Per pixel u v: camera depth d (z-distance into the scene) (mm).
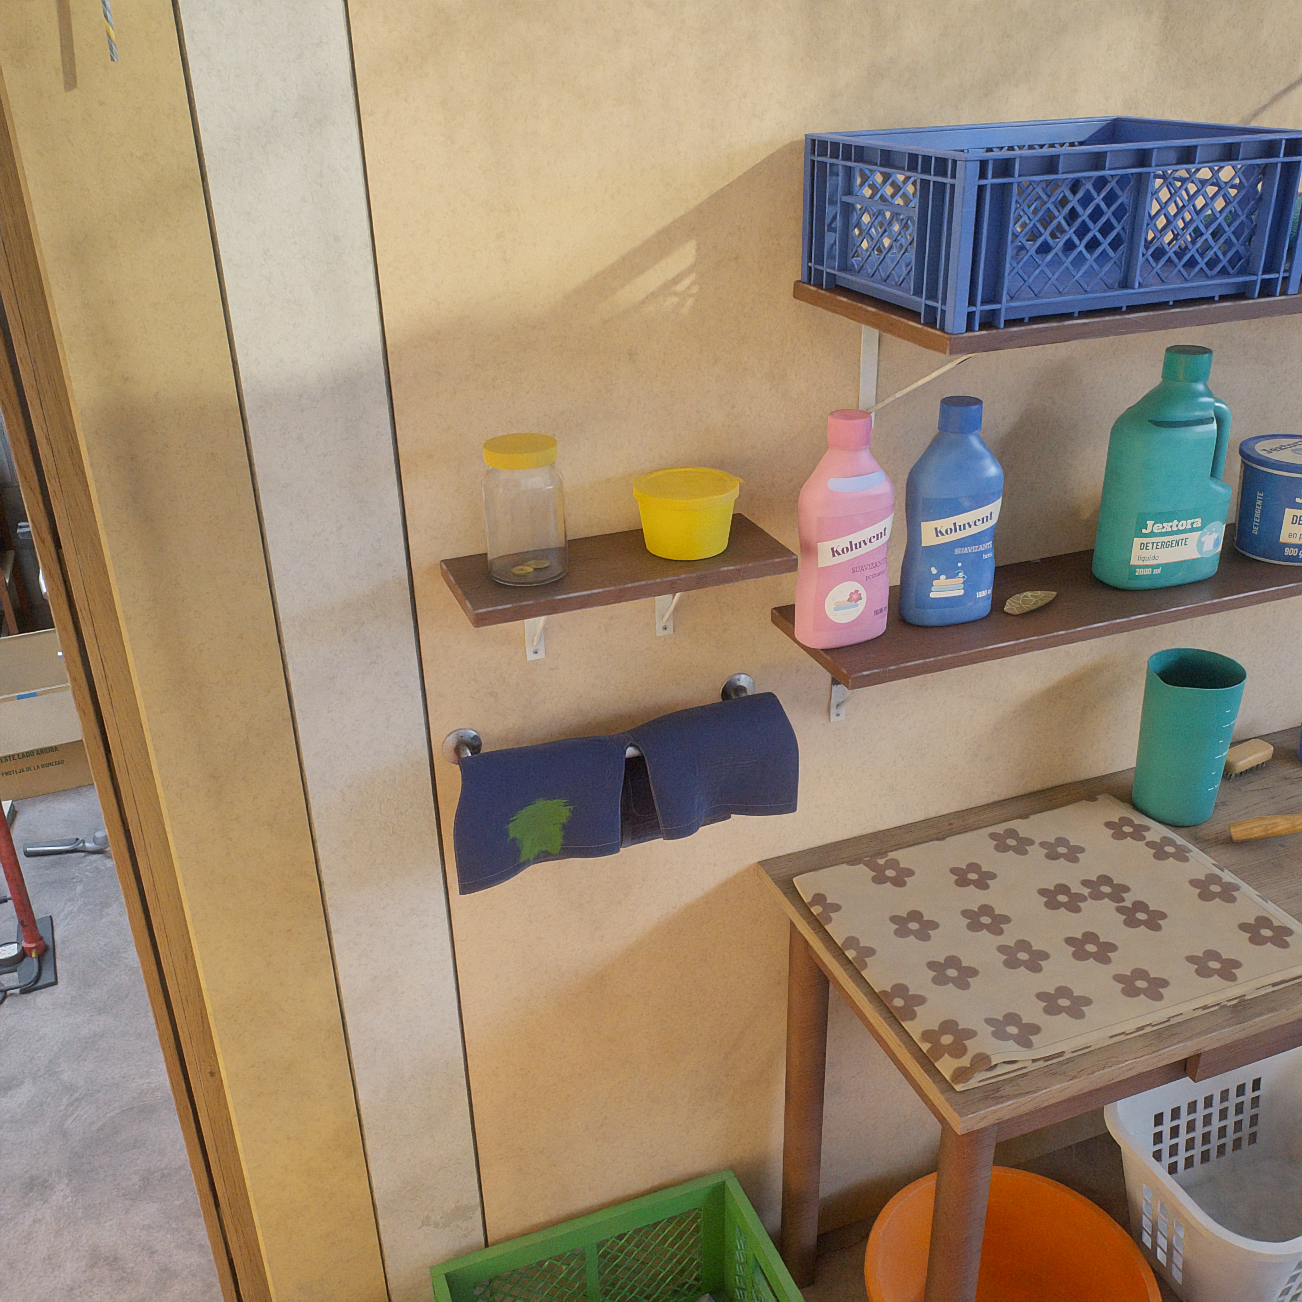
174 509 1278
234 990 1528
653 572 1352
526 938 1654
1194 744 1718
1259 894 1627
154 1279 2075
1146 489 1538
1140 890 1641
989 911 1611
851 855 1742
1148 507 1547
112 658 1387
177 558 1299
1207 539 1589
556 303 1332
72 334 1182
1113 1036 1409
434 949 1609
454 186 1249
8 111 1097
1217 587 1602
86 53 1098
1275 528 1644
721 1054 1868
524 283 1312
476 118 1231
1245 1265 1840
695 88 1294
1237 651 1914
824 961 1580
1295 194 1232
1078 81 1443
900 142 1368
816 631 1459
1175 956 1523
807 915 1628
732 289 1395
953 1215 1454
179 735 1375
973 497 1451
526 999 1695
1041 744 1845
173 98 1135
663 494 1357
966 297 1148
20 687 3666
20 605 4027
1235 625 1890
